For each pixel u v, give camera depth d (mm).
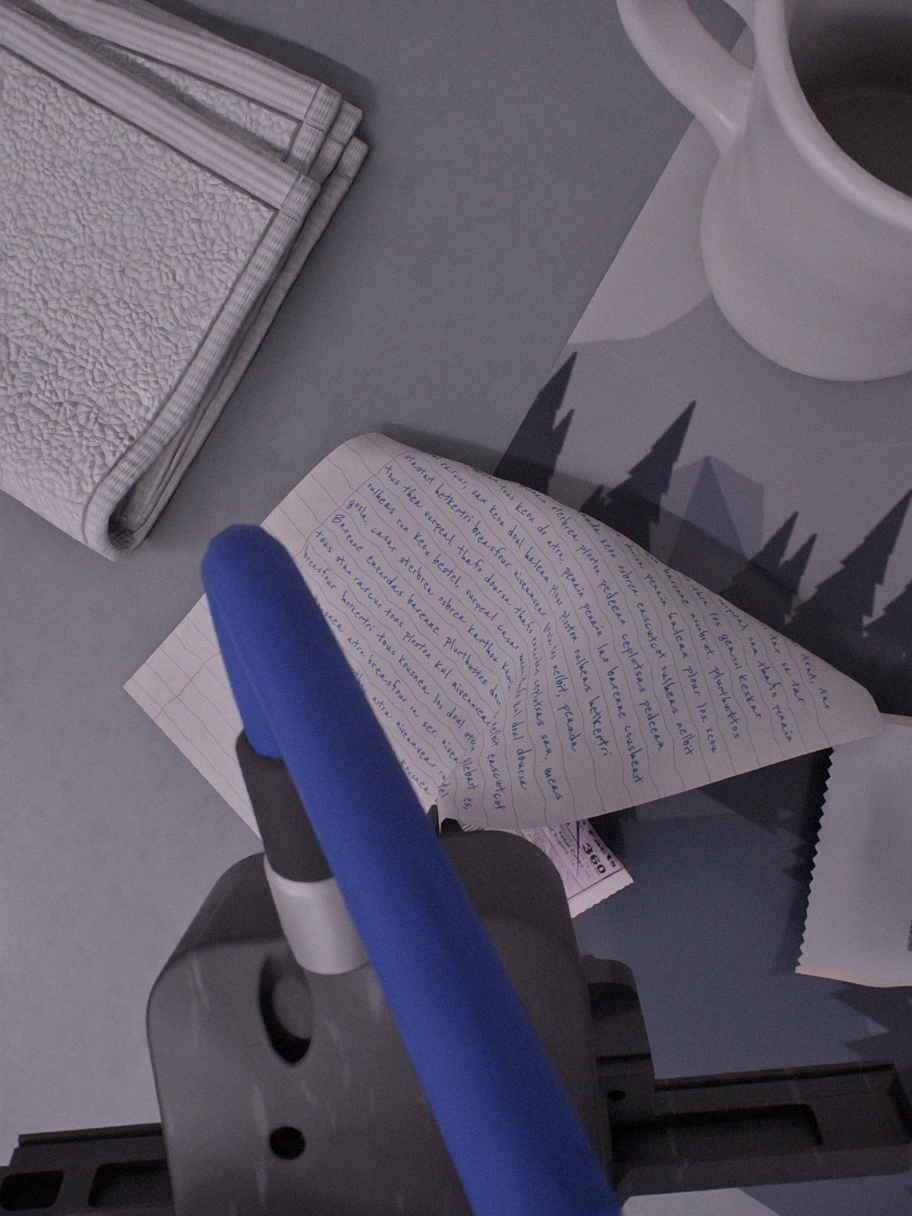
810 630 285
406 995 54
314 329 309
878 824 269
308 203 289
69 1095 328
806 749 257
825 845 273
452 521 283
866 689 271
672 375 290
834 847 273
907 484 280
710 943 291
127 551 311
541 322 297
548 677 259
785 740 257
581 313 295
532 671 268
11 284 303
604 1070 169
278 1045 104
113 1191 183
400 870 57
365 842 58
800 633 285
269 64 294
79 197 300
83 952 327
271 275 293
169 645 317
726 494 288
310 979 101
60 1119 329
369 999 101
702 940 291
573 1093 102
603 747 251
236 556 73
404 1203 104
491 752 256
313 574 295
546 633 270
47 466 289
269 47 310
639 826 294
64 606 326
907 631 280
